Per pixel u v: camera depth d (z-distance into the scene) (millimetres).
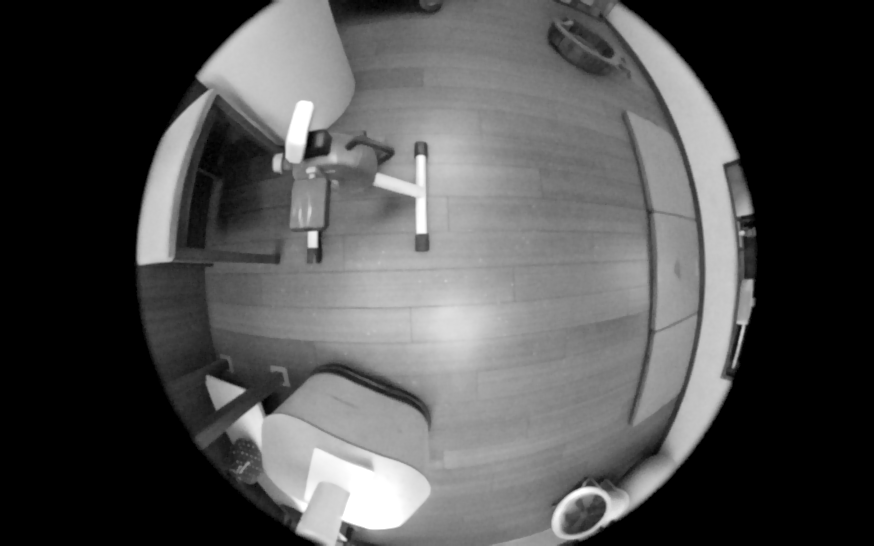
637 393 741
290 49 293
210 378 432
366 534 585
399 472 355
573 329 710
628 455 742
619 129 769
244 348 601
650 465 545
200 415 345
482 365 678
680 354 737
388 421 485
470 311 680
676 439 605
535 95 730
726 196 514
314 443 341
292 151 265
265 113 433
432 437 655
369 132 668
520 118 718
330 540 138
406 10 699
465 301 679
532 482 682
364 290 653
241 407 362
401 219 670
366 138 334
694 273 760
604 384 721
